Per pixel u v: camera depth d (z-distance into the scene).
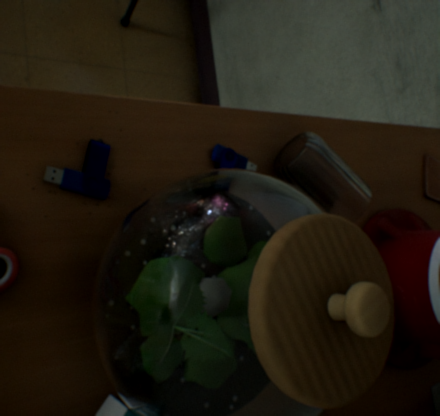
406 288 0.477
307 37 1.078
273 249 0.200
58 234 0.338
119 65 1.392
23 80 1.223
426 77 0.808
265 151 0.468
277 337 0.191
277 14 1.175
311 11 1.062
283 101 1.171
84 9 1.357
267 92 1.231
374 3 0.901
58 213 0.341
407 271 0.480
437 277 0.449
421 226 0.564
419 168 0.622
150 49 1.463
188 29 1.563
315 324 0.205
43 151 0.342
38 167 0.338
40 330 0.321
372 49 0.911
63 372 0.325
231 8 1.369
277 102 1.194
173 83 1.492
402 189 0.592
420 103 0.821
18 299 0.316
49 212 0.337
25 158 0.334
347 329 0.216
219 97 1.461
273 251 0.200
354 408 0.480
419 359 0.538
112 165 0.371
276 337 0.191
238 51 1.348
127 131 0.384
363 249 0.231
